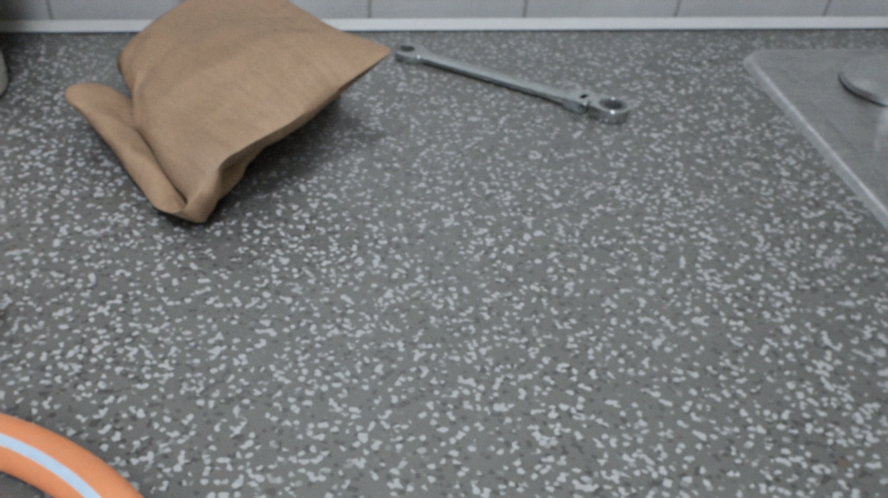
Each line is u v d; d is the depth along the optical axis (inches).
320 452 10.83
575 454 10.88
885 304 13.19
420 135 16.76
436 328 12.60
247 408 11.36
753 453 10.95
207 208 13.94
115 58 19.04
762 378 11.95
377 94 18.00
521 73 18.84
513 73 18.84
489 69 18.56
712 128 17.17
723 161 16.24
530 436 11.09
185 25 15.76
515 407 11.46
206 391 11.58
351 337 12.43
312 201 15.00
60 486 9.62
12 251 13.79
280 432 11.07
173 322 12.60
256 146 14.08
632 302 13.12
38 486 9.95
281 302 12.98
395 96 17.94
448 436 11.07
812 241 14.38
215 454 10.78
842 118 17.37
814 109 17.55
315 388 11.66
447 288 13.29
